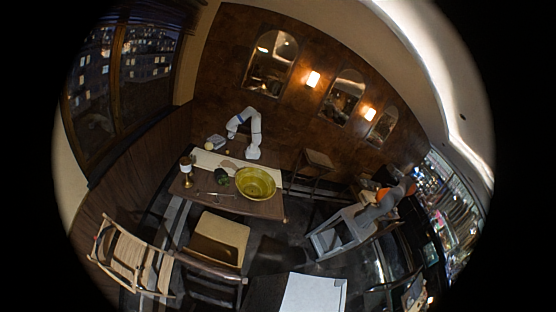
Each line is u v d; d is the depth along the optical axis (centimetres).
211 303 62.6
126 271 26.1
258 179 112.8
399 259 148.7
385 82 150.9
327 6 59.4
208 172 104.4
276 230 160.4
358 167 260.3
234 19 106.2
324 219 200.9
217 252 78.7
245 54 138.0
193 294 63.0
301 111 188.0
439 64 36.1
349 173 269.8
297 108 185.2
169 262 64.9
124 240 42.4
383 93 162.8
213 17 98.4
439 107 71.6
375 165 260.1
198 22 81.9
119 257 29.6
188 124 181.7
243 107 182.0
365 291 95.3
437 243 95.3
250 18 107.4
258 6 95.2
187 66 115.1
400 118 187.3
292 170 256.6
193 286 70.2
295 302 40.4
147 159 97.0
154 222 100.5
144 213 94.4
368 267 134.7
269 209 99.4
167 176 148.9
